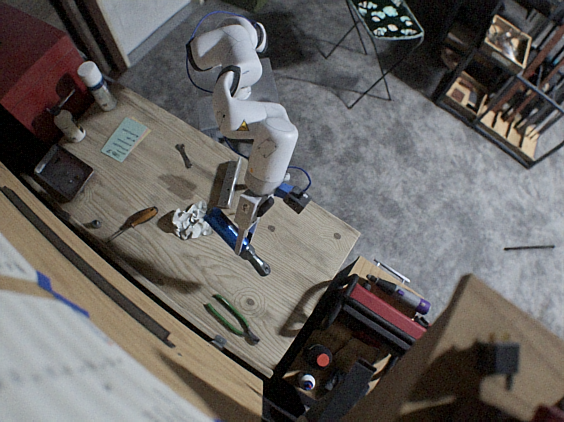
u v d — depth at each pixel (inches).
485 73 95.59
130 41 89.25
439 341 10.46
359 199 80.49
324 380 38.03
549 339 10.45
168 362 14.66
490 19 69.74
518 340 10.46
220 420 11.80
